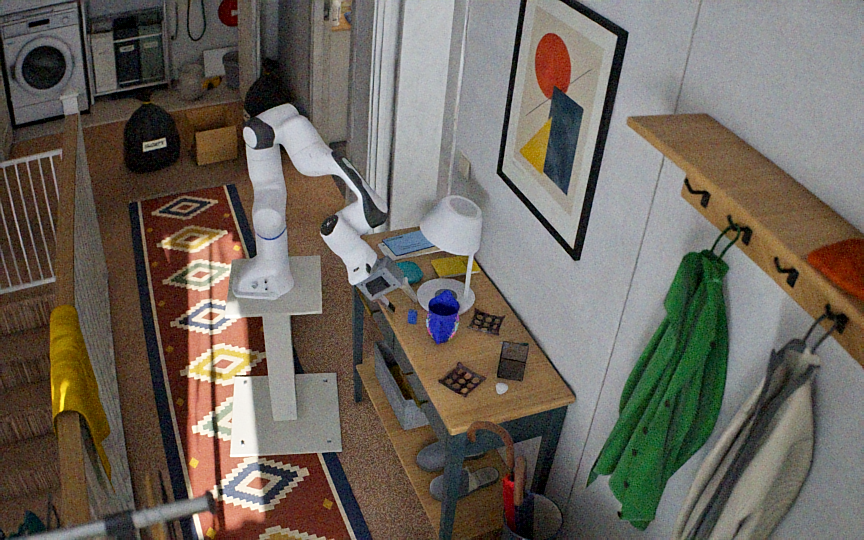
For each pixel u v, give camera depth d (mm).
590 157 1935
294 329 3569
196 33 5502
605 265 2007
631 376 1708
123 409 3064
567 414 2377
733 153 1373
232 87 5564
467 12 2379
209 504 1019
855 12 1100
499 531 2861
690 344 1552
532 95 2127
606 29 1717
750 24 1330
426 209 3968
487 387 2265
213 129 4886
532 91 2121
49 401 3538
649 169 1741
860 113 1157
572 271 2169
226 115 4806
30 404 3503
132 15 5363
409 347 2356
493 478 2743
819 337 1371
